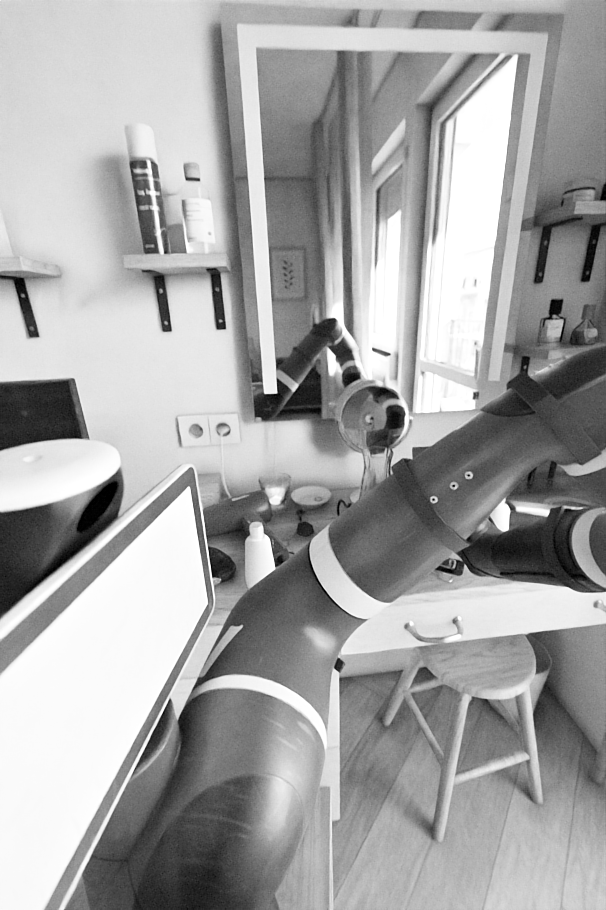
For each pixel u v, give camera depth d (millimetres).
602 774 1049
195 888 244
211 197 845
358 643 741
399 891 882
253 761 281
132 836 270
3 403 741
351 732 1215
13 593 193
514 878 895
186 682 728
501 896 869
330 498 1063
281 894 481
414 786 1073
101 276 874
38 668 181
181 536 321
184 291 903
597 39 821
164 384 972
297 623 393
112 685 236
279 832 265
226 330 943
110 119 780
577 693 1202
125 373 952
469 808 1022
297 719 317
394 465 381
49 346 913
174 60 759
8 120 763
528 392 313
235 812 261
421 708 1280
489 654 942
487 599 738
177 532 314
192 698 340
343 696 1329
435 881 896
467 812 1014
